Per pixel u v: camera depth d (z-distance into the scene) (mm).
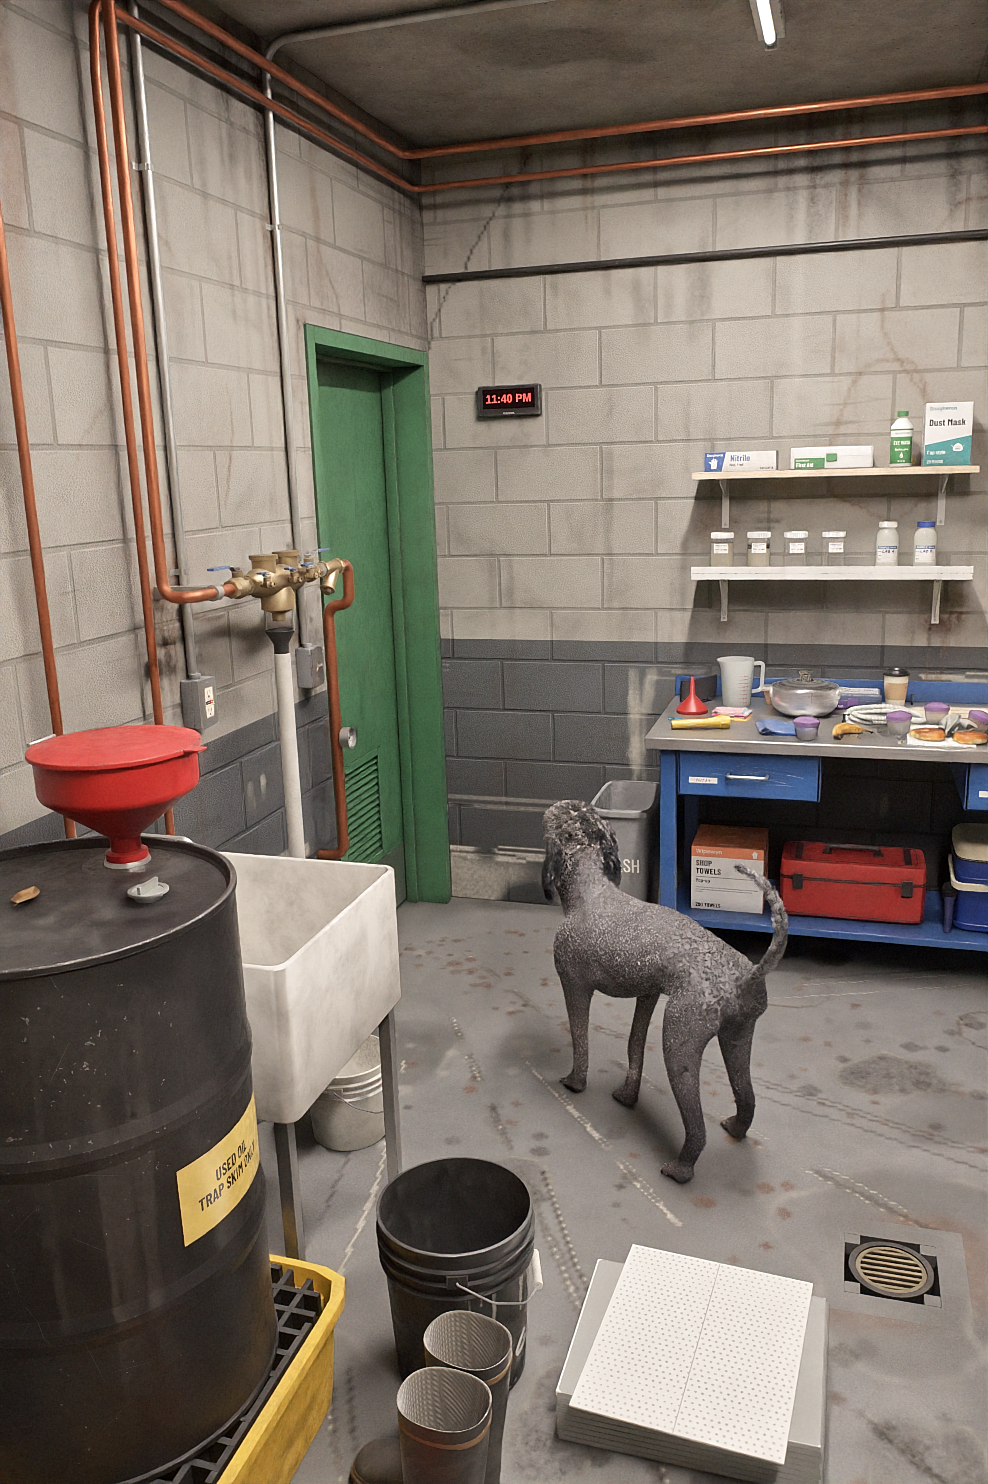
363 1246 2619
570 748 4442
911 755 3379
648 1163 2897
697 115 3776
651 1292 2284
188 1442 1759
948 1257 2515
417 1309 2102
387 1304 2433
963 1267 2481
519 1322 2172
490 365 4188
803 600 4048
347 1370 2255
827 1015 3635
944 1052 3383
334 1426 2121
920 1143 2939
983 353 3695
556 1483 1985
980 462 3773
